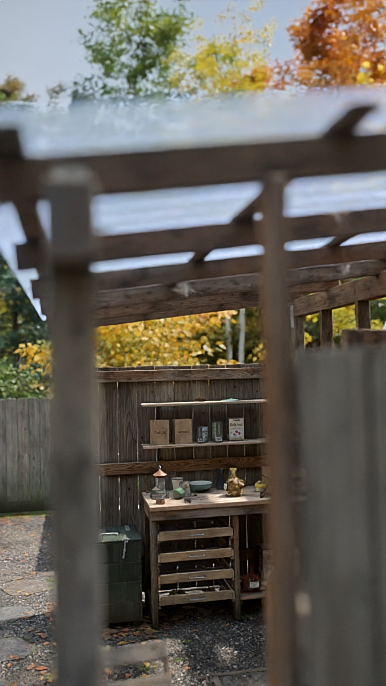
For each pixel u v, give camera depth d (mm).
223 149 1220
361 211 2088
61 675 1092
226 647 4075
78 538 1108
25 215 1586
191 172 1206
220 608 4736
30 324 19484
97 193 1169
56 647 1093
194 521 4938
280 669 1195
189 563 4963
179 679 3655
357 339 2661
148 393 4999
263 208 1255
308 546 1170
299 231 2042
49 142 1176
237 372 5112
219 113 1153
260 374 5149
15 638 4268
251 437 5147
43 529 7221
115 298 3423
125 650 2320
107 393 4937
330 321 4620
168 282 2712
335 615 1174
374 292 3793
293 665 1174
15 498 8132
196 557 4442
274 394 1205
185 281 2728
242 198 1860
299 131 1334
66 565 1102
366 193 2024
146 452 4974
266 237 1239
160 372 4988
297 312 5092
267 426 1251
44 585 5315
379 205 2221
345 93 1137
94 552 1113
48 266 1143
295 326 5173
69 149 1241
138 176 1185
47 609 4794
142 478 4959
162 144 1282
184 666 3825
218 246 1986
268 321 1234
